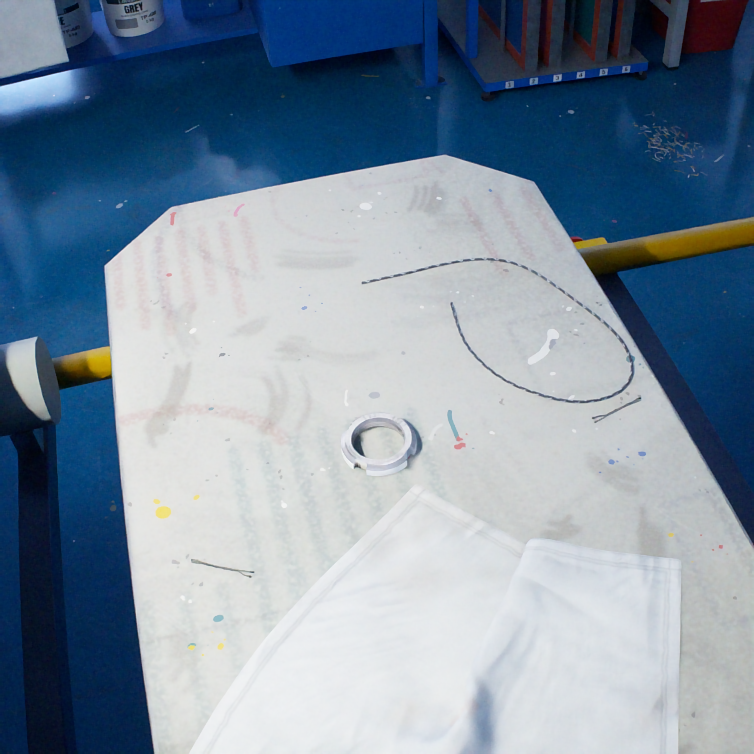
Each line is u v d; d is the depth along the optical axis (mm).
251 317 863
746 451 1791
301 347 835
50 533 1022
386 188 988
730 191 2358
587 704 599
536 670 618
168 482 740
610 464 734
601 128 2568
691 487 714
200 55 2961
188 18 2779
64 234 2349
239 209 975
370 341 836
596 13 2594
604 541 686
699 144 2507
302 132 2606
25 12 2072
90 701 1497
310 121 2643
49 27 2121
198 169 2509
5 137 2700
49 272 2250
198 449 762
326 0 2453
